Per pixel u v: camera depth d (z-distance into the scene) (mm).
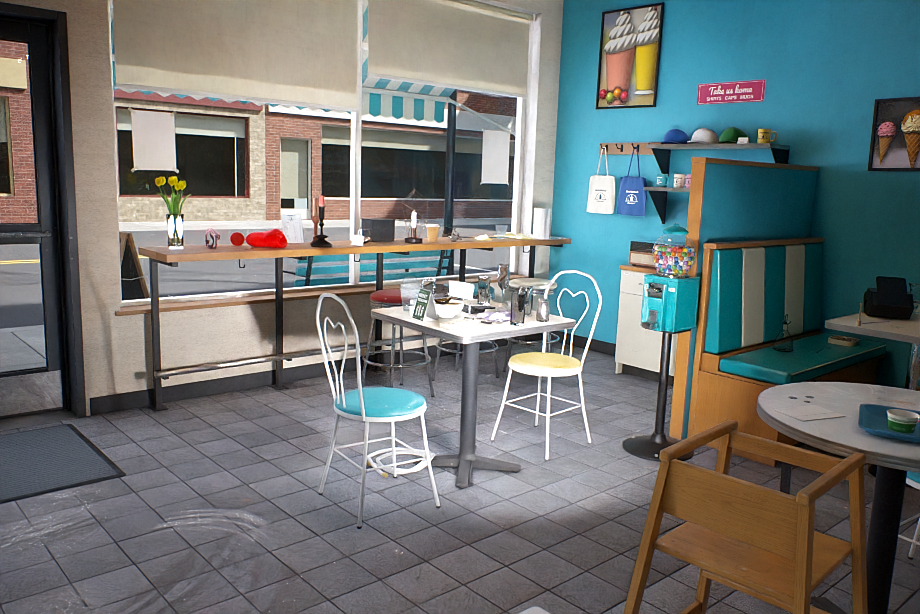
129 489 3260
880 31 4459
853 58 4582
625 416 4541
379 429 4146
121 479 3366
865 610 1927
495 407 4623
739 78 5131
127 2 4090
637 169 5803
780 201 4521
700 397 4077
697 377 4080
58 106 3922
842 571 2785
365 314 5343
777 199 4492
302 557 2741
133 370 4321
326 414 4369
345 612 2409
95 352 4168
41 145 3984
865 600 1924
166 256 3907
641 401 4868
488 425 4282
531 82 6202
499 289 6202
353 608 2431
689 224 4000
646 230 5789
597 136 6059
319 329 3140
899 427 2006
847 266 4711
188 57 4346
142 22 4154
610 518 3154
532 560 2781
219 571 2625
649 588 2618
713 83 5272
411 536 2931
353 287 5391
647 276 3835
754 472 3723
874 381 4620
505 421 4364
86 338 4126
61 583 2513
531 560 2780
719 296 3984
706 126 5343
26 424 4006
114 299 4194
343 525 3001
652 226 5746
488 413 4501
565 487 3455
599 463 3766
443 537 2932
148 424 4088
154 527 2926
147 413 4269
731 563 1793
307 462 3637
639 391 5101
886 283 3878
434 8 5455
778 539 1670
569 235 6363
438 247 5117
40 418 4104
